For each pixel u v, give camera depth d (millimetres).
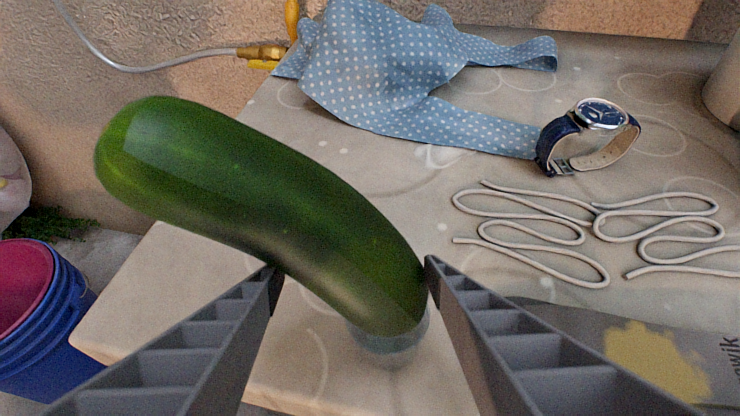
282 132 398
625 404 85
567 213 314
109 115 889
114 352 251
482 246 295
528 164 354
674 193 319
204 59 709
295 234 129
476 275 279
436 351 244
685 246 289
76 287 852
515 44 506
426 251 294
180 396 80
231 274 287
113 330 260
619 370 86
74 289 845
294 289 276
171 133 105
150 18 668
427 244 299
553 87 436
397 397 226
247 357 115
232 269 289
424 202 327
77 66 793
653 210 313
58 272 808
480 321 116
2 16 736
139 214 1222
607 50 489
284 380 235
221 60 703
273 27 630
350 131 395
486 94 431
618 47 493
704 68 454
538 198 326
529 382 85
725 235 294
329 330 255
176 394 79
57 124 960
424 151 371
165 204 109
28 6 704
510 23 544
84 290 877
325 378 235
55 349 814
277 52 597
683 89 426
